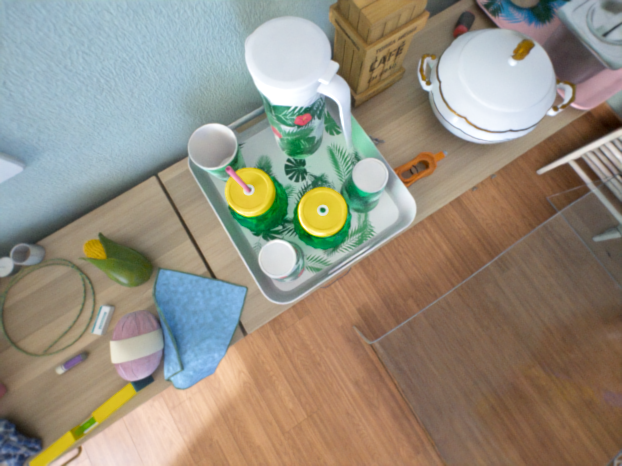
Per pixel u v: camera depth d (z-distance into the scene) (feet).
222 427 3.776
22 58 0.980
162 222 1.752
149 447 3.734
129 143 1.578
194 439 3.750
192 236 1.803
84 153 1.466
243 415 3.803
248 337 3.995
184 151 1.908
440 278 4.143
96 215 1.762
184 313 1.634
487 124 1.533
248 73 1.628
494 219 4.310
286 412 3.808
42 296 1.668
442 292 4.104
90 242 1.574
